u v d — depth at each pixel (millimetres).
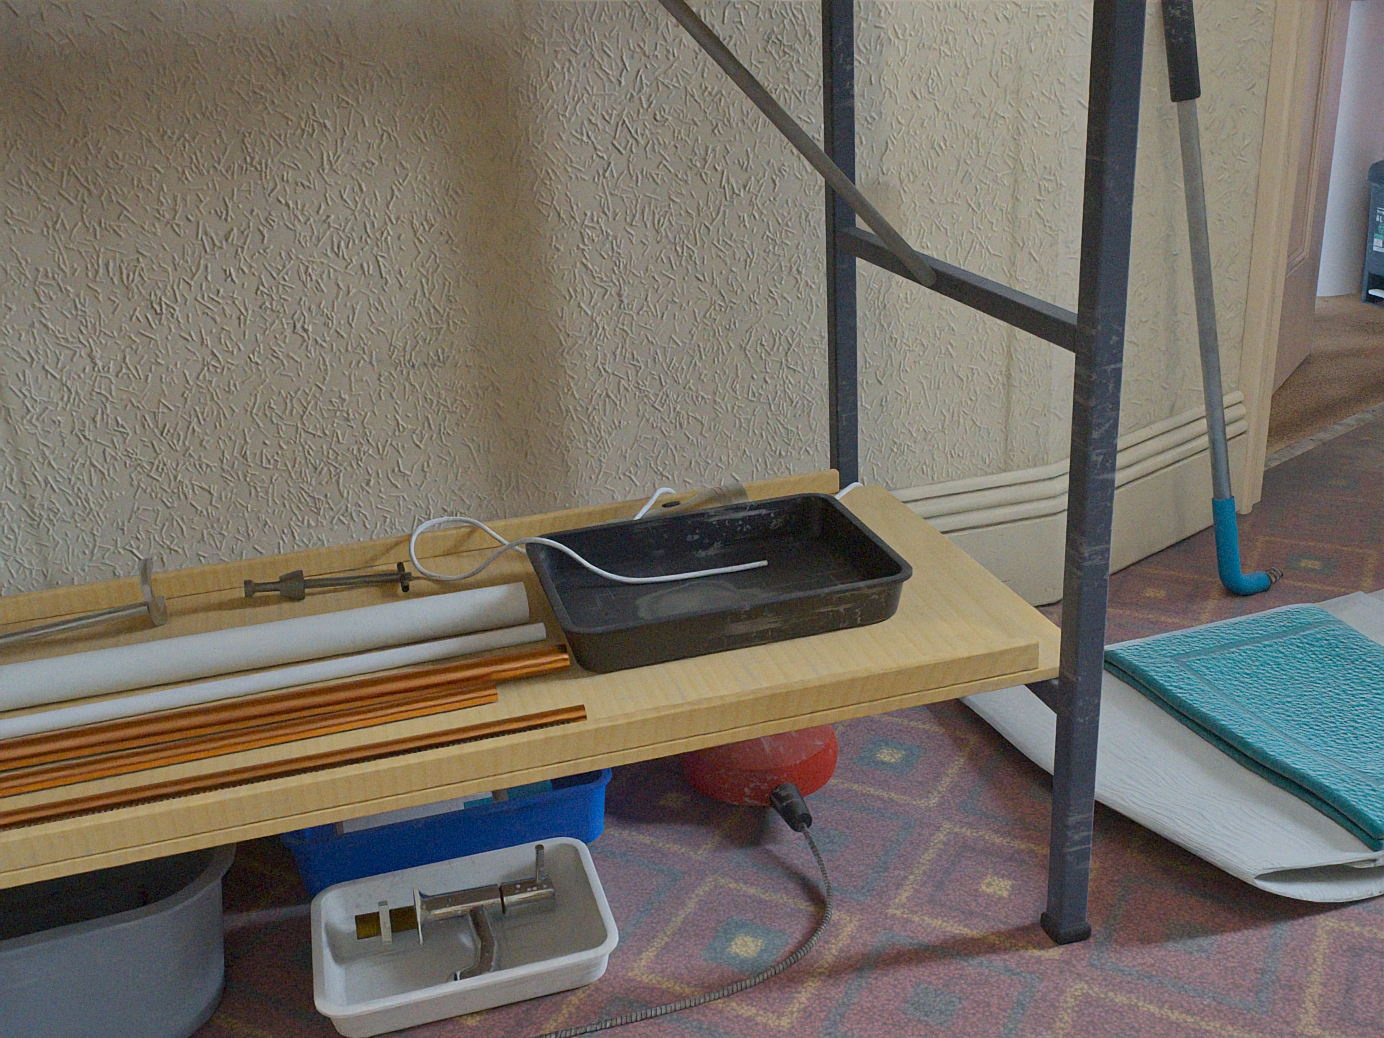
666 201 1428
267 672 1114
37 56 1224
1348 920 1142
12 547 1368
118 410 1350
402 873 1210
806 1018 1072
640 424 1507
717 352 1502
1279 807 1240
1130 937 1138
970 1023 1057
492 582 1293
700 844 1294
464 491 1478
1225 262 1806
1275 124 1765
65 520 1373
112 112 1256
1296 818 1220
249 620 1244
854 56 1429
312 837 1333
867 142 1465
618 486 1526
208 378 1363
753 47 1397
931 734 1454
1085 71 1520
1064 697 1061
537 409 1469
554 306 1434
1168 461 1804
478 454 1468
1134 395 1752
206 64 1264
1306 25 1751
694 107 1401
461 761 963
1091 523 994
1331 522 1919
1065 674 1054
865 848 1273
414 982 1130
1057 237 1568
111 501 1379
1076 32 1493
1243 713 1382
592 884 1180
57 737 1022
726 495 1357
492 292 1411
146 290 1318
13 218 1264
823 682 1025
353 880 1204
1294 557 1817
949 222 1524
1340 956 1103
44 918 1221
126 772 1005
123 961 1017
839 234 1368
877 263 1287
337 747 1025
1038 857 1246
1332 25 2343
